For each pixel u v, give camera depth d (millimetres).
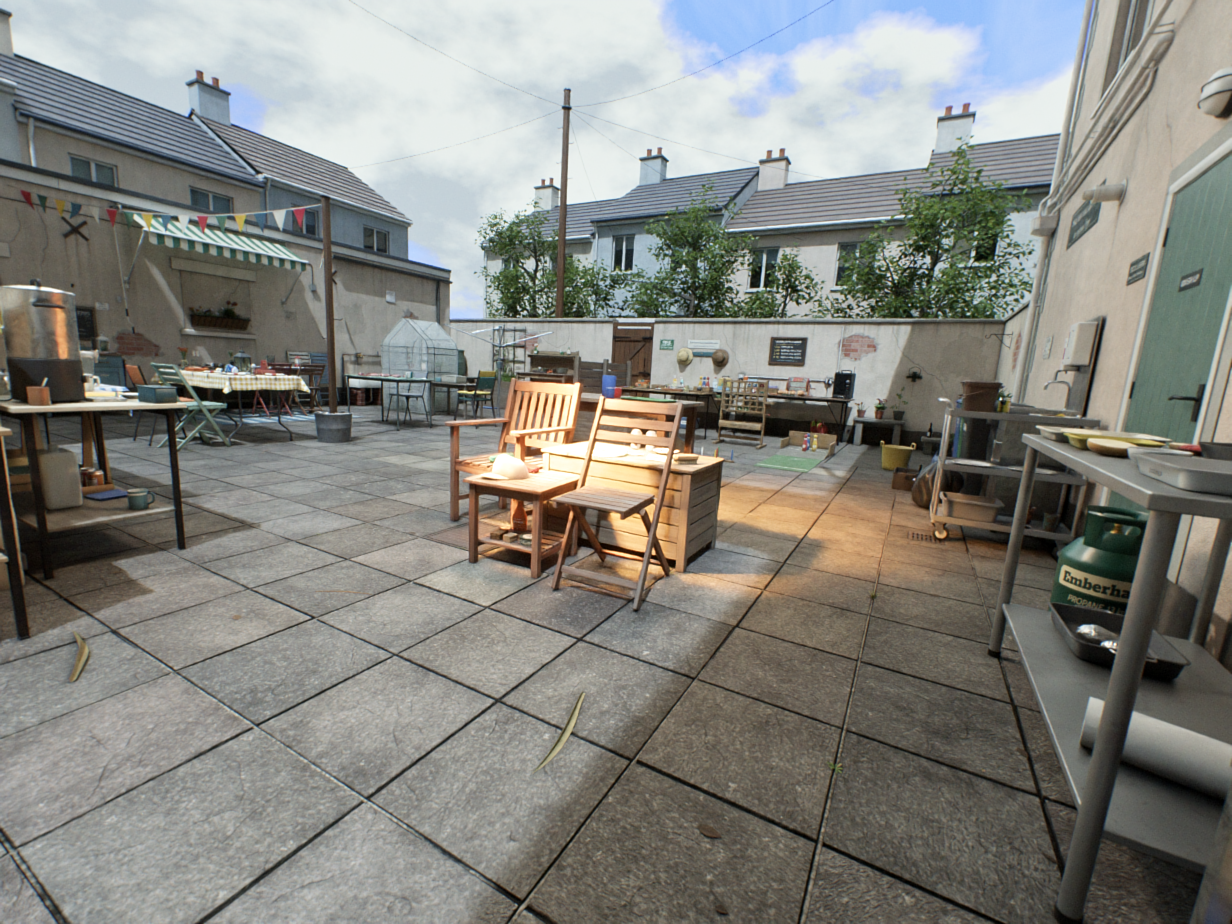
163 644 1884
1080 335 3569
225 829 1174
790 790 1369
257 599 2263
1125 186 3491
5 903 996
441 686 1731
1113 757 984
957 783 1425
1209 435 2059
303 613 2180
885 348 8881
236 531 3095
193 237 8099
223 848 1129
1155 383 2622
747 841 1212
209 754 1389
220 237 8693
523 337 12517
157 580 2394
